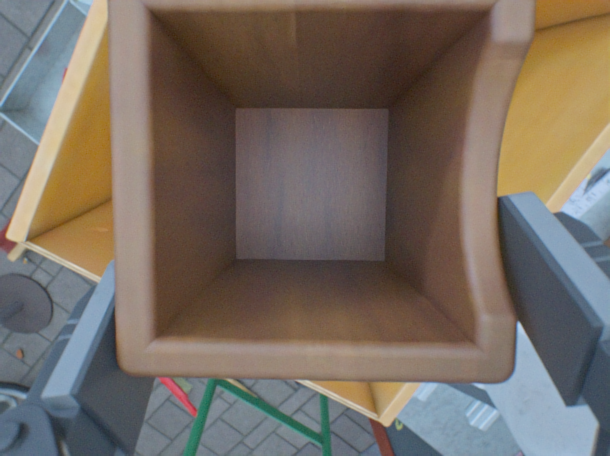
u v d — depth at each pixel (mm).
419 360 79
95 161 334
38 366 1770
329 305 105
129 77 76
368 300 110
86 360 75
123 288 79
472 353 78
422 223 116
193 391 1787
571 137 285
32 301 1661
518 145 337
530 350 587
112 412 78
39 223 302
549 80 341
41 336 1726
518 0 73
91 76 265
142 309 79
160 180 82
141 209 78
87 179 338
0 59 1399
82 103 271
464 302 85
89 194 358
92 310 85
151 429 1855
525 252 80
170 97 88
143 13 75
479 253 85
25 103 592
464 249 86
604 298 64
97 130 310
